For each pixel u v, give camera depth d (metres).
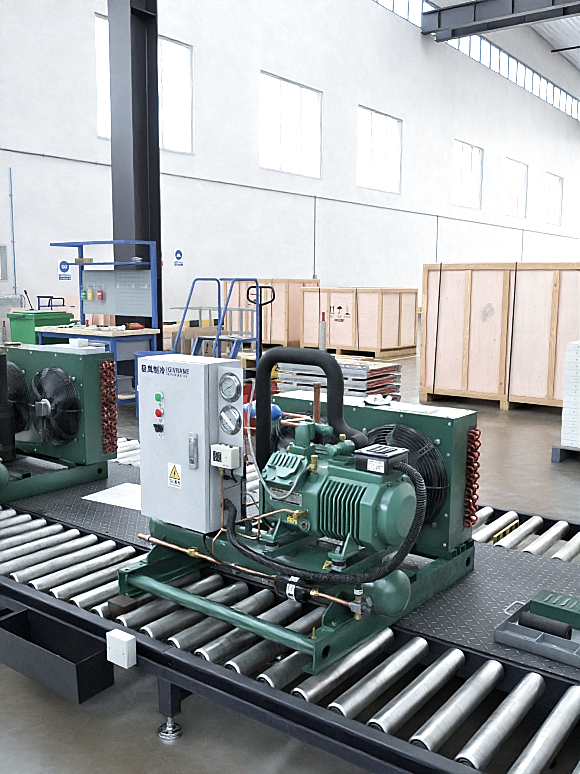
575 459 5.514
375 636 2.189
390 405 2.729
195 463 2.300
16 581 2.623
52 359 3.770
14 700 2.326
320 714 1.807
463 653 2.128
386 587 2.014
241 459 2.272
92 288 7.947
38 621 2.465
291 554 2.215
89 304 8.006
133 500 3.527
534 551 2.901
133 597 2.467
